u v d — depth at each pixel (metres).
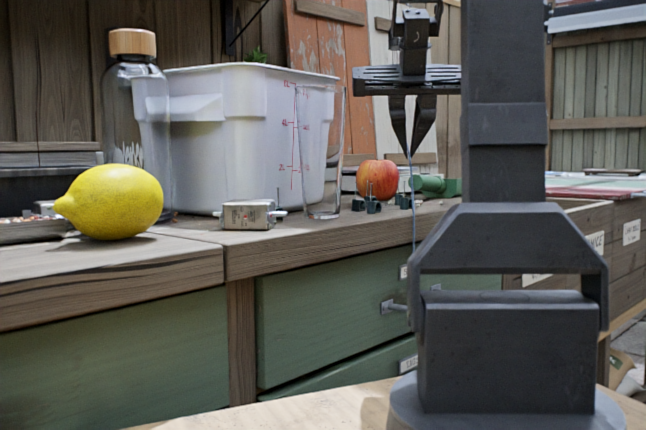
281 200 0.780
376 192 0.929
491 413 0.314
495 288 1.013
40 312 0.435
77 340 0.478
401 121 0.749
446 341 0.311
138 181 0.562
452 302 0.314
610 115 3.900
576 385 0.311
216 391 0.586
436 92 0.736
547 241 0.309
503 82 0.317
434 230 0.329
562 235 0.310
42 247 0.549
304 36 1.481
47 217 0.595
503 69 0.317
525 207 0.313
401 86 0.742
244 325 0.617
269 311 0.631
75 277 0.452
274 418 0.494
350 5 1.614
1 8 1.027
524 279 1.182
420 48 0.709
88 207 0.537
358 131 1.628
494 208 0.313
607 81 3.894
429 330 0.311
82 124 1.143
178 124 0.765
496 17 0.318
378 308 0.772
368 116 1.661
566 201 1.646
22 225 0.557
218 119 0.717
